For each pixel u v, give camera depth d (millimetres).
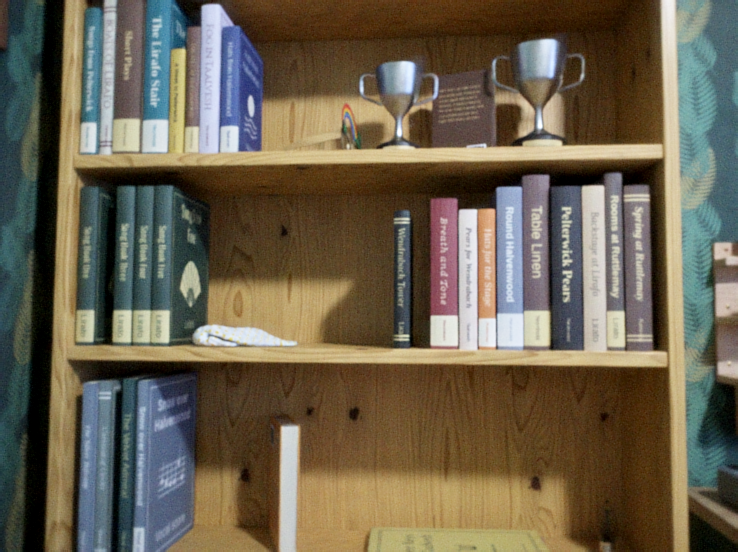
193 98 1122
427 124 1332
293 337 1329
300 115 1358
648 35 1096
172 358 1075
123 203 1114
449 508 1279
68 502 1099
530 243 1056
